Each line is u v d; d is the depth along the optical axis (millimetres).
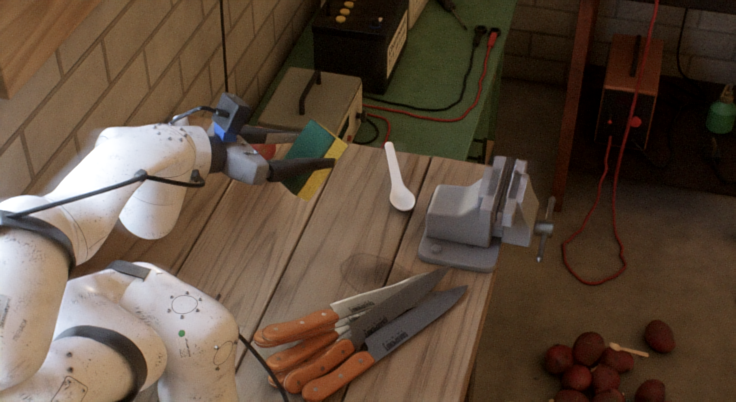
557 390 2684
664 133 3225
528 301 2920
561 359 2685
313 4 2895
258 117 2513
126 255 1775
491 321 2863
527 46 3648
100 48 1743
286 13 2676
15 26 1453
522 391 2681
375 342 1611
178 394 1269
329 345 1605
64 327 1162
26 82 1540
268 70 2616
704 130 3238
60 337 1132
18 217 1019
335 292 1713
